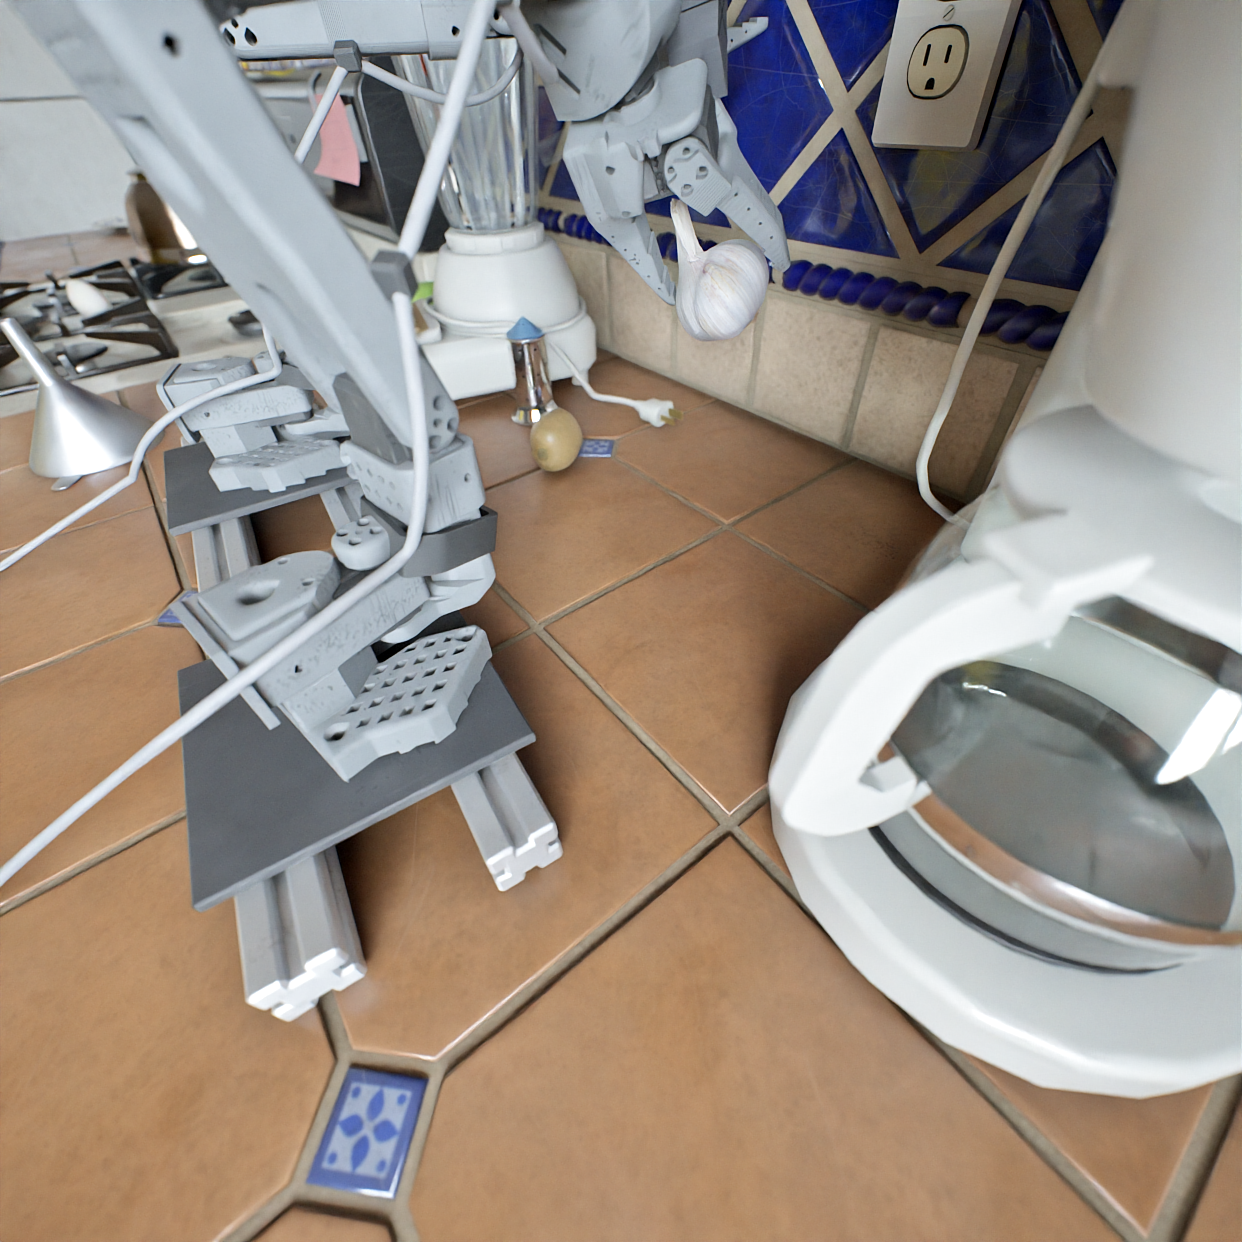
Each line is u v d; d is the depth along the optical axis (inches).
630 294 24.31
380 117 27.13
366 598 9.10
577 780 10.85
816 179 16.09
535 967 8.60
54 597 15.40
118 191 60.79
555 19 8.66
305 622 8.32
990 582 4.38
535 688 12.52
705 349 22.34
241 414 15.76
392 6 11.43
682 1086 7.52
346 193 33.49
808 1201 6.72
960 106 12.64
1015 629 4.88
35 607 15.12
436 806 10.56
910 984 7.26
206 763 9.67
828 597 14.27
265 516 17.93
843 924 7.92
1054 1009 6.68
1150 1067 6.31
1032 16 11.38
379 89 26.58
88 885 9.73
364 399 8.09
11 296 35.71
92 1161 7.20
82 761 11.57
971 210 13.66
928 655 4.68
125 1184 7.04
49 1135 7.40
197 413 15.41
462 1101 7.49
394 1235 6.71
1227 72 3.17
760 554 15.63
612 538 16.41
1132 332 4.26
